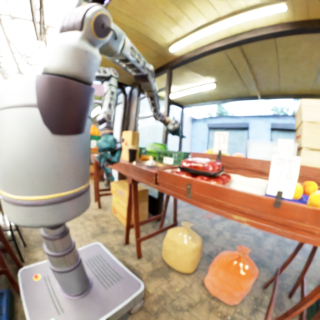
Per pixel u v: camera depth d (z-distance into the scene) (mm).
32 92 203
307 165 378
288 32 446
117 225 1513
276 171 292
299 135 447
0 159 192
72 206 324
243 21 608
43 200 252
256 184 540
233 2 461
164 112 1580
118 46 334
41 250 789
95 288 451
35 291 293
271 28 526
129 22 826
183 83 2092
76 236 1149
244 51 984
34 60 1799
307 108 355
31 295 260
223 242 1234
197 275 818
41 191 248
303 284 307
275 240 1085
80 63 231
